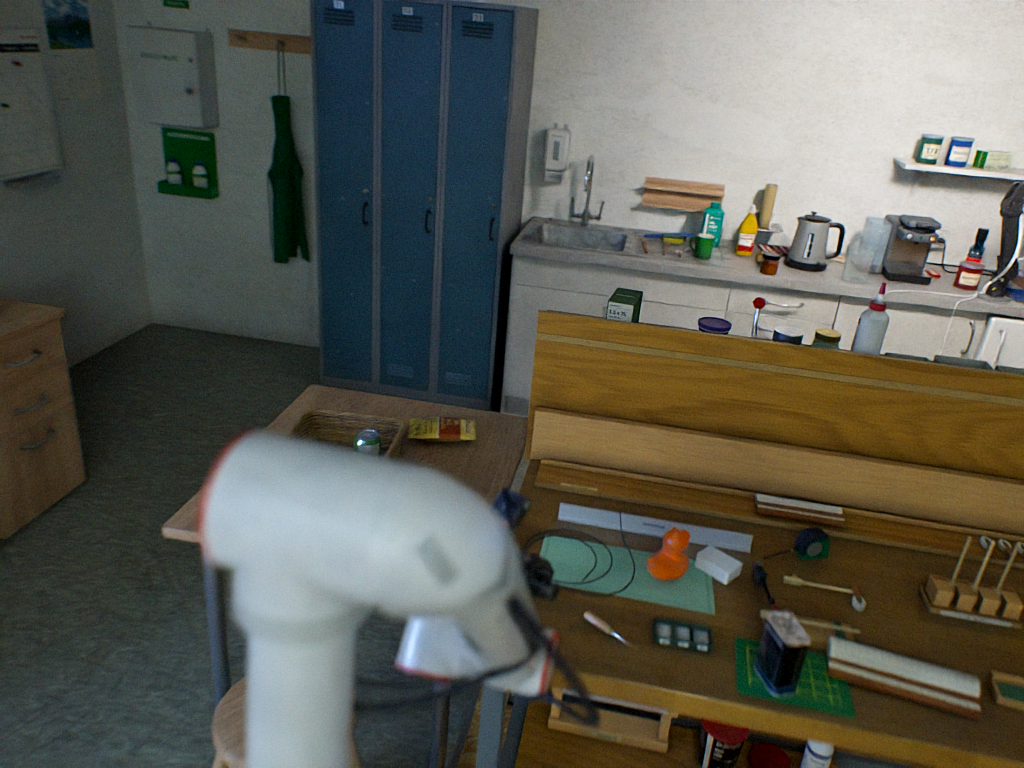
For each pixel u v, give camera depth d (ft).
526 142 12.996
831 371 5.830
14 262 12.185
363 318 13.086
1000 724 4.274
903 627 4.913
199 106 13.359
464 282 12.525
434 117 11.625
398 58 11.398
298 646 2.181
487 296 12.547
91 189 13.584
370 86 11.620
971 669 4.632
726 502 5.976
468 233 12.206
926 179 12.285
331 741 2.343
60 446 9.917
